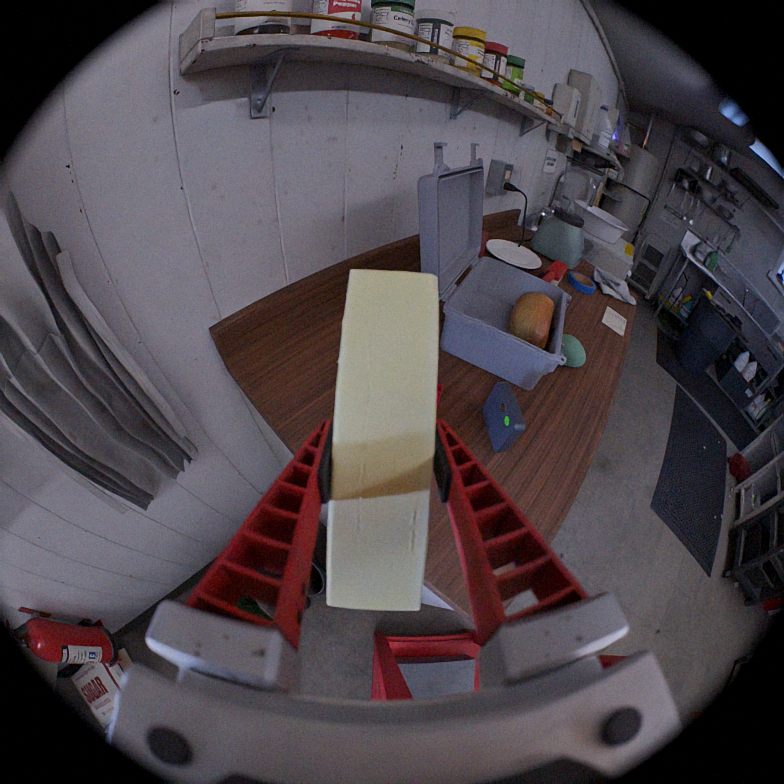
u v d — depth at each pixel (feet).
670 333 7.767
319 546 3.527
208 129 0.745
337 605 0.271
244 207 1.162
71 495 1.039
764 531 2.020
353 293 0.327
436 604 1.323
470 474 0.288
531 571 0.169
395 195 1.832
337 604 0.271
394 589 0.277
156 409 1.333
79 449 0.944
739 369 5.401
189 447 1.684
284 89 0.814
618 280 2.382
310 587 2.750
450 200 1.424
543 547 0.180
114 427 1.102
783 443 2.594
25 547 0.666
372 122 1.264
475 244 1.902
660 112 3.528
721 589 2.322
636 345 6.875
